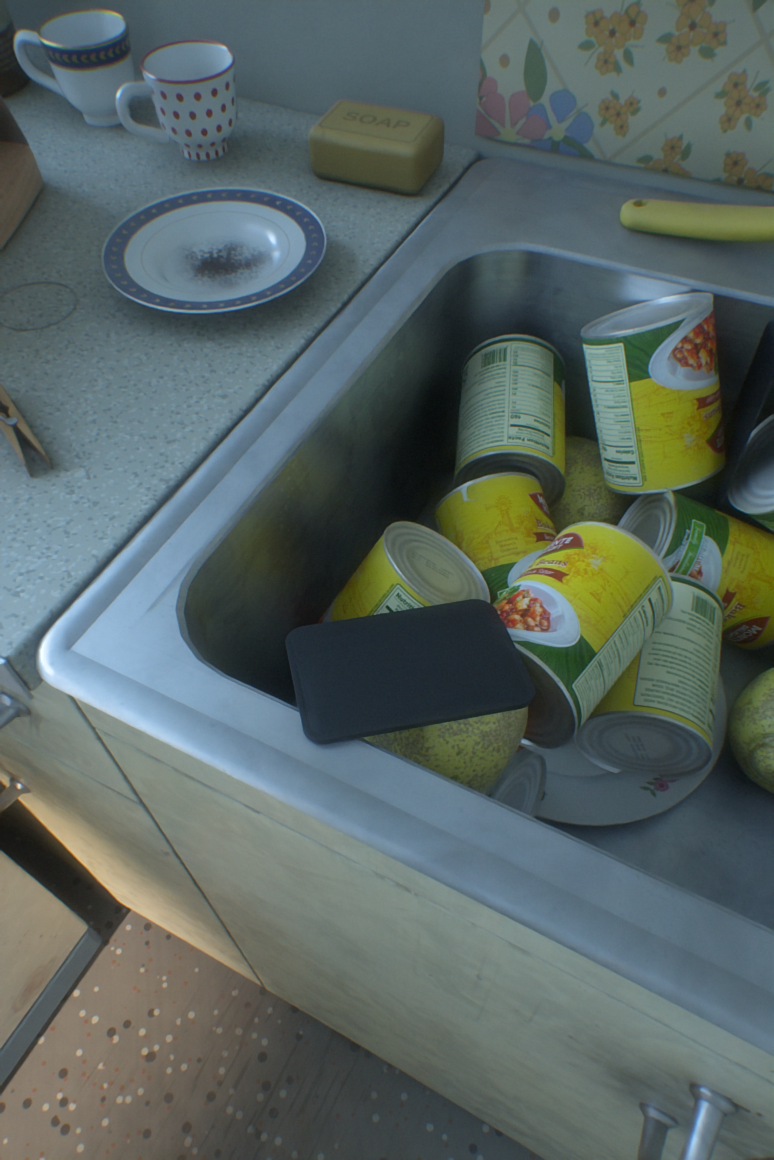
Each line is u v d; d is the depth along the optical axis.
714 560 0.482
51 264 0.530
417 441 0.574
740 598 0.491
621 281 0.516
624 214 0.526
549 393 0.534
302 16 0.594
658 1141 0.445
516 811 0.308
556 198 0.558
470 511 0.505
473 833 0.301
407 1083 1.011
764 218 0.491
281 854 0.441
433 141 0.553
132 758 0.440
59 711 0.439
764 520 0.478
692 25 0.488
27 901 0.892
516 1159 0.963
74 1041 1.054
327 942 0.569
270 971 0.844
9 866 0.836
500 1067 0.603
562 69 0.535
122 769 0.472
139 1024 1.062
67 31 0.623
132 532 0.396
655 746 0.453
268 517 0.426
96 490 0.410
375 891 0.404
